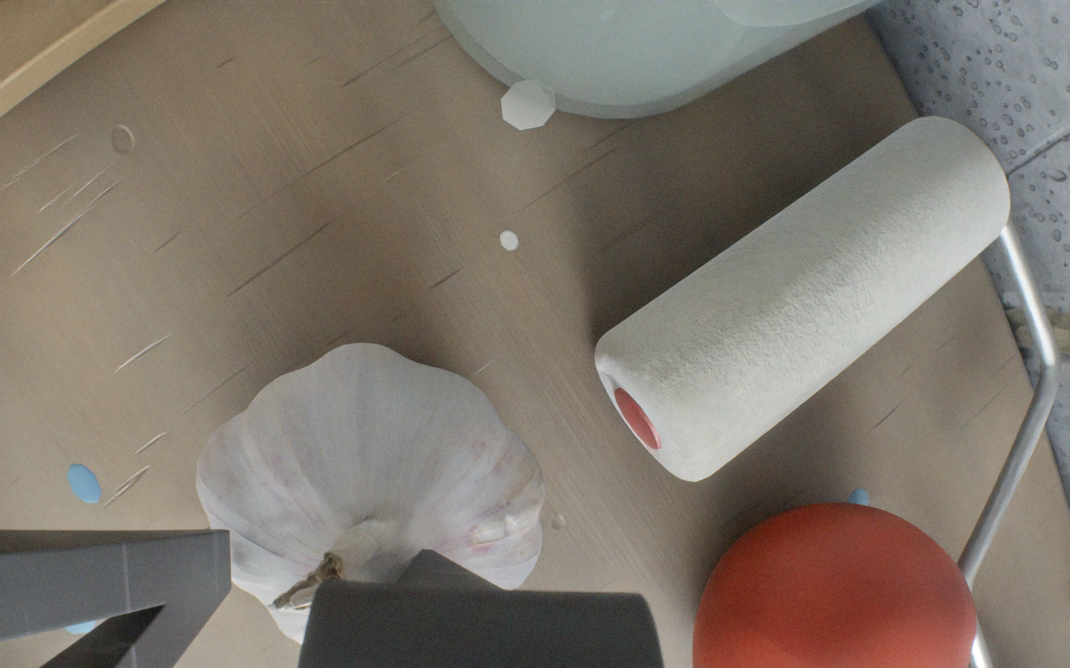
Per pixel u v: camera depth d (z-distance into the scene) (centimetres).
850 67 17.1
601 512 16.4
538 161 15.4
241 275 14.2
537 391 15.8
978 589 19.6
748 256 14.1
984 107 16.5
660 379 13.0
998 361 19.0
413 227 14.9
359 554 9.0
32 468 13.4
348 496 10.7
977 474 19.1
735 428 13.3
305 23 14.0
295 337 14.5
